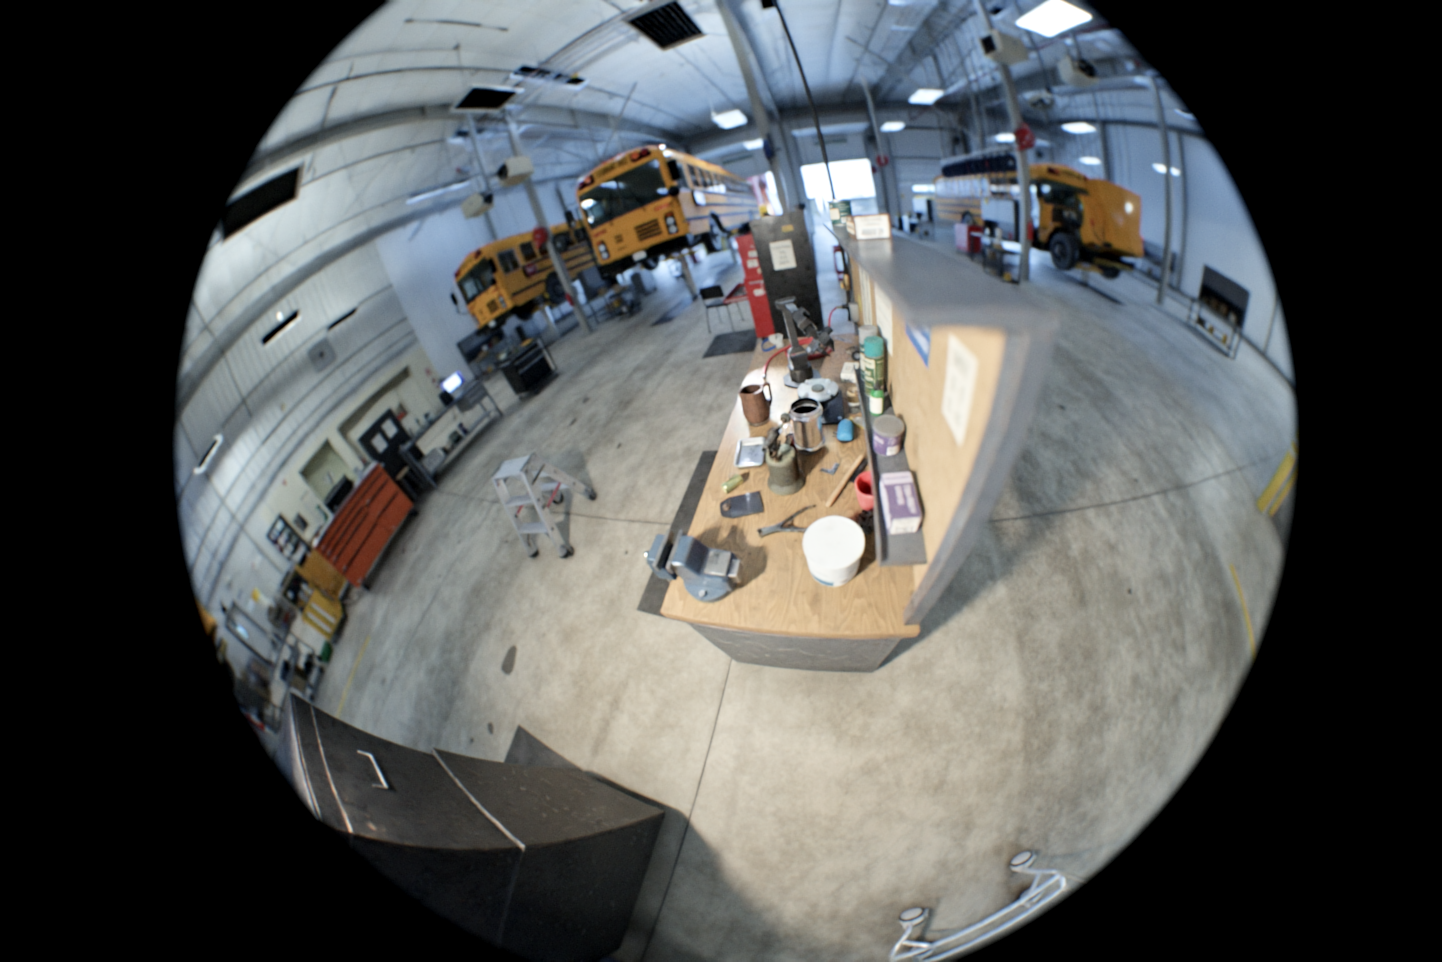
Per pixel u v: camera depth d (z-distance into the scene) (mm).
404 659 1457
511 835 211
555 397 5136
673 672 1402
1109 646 625
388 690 1142
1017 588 1174
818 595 786
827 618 728
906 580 738
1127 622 627
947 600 1309
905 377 735
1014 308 182
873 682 1131
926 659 1123
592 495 2637
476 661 1514
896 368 837
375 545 2546
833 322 4467
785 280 2933
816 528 809
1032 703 698
